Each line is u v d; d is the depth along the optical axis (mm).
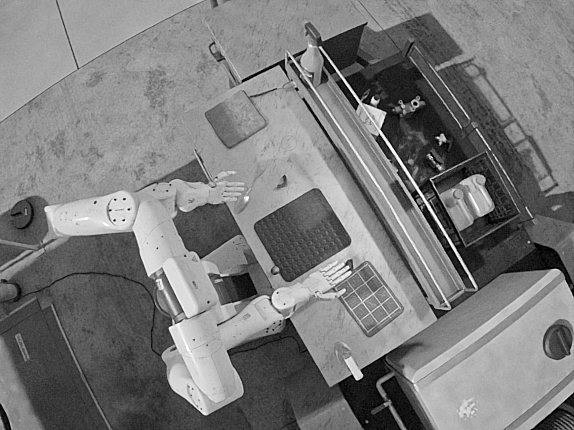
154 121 2417
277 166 1403
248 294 1554
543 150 2362
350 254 1337
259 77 1479
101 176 2345
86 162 2366
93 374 2093
